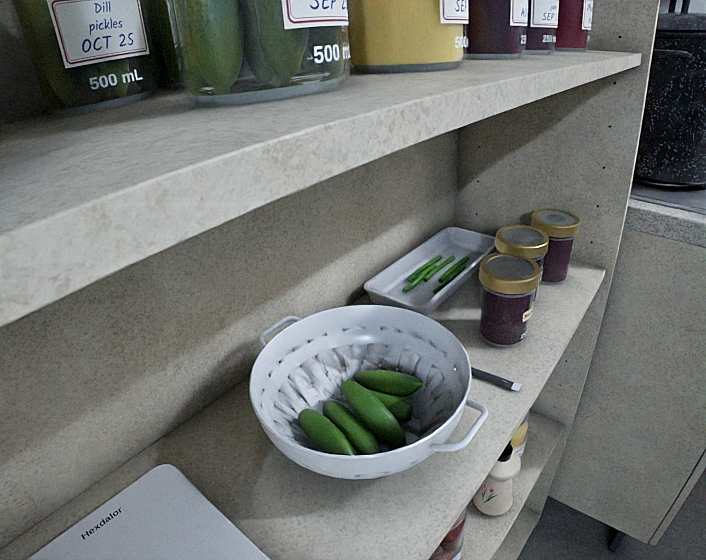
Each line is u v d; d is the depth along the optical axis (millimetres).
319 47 172
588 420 896
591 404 876
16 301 71
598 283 664
